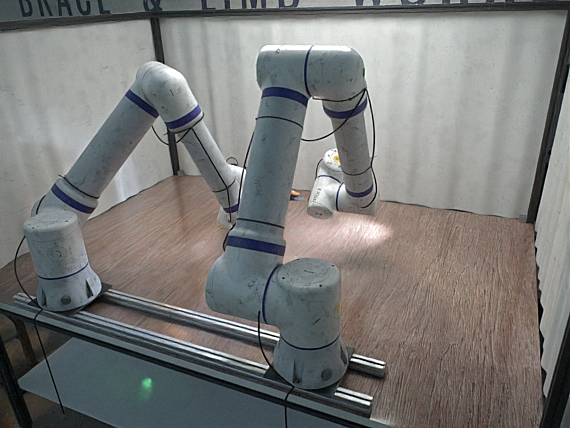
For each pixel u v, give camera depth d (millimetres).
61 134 2024
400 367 1289
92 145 1595
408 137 2144
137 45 2360
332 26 2086
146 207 2341
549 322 1303
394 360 1314
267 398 1276
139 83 1580
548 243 1537
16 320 2255
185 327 1477
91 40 2092
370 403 1143
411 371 1274
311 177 2431
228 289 1182
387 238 1963
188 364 1342
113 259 1881
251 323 1484
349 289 1636
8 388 1909
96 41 2122
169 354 1367
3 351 1853
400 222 2095
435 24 1918
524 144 1954
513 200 2061
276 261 1208
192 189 2540
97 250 1953
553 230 1501
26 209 1916
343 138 1398
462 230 2006
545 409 951
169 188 2565
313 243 1946
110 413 1800
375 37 2031
